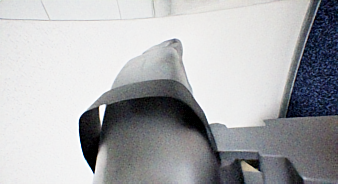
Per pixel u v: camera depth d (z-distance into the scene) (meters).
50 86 0.382
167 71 0.059
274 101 1.026
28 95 0.369
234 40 0.673
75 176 0.479
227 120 0.828
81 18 0.369
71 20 0.361
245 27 0.682
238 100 0.826
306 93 1.009
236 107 0.836
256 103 0.926
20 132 0.383
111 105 0.053
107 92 0.052
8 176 0.400
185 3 0.399
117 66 0.445
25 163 0.407
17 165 0.401
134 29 0.441
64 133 0.428
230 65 0.709
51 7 0.342
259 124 1.019
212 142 0.054
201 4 0.357
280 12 0.770
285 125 0.053
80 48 0.389
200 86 0.649
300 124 0.052
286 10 0.787
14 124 0.374
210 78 0.667
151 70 0.062
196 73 0.616
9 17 0.320
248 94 0.857
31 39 0.346
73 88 0.406
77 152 0.460
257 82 0.865
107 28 0.407
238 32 0.670
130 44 0.447
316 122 0.051
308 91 0.999
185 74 0.070
